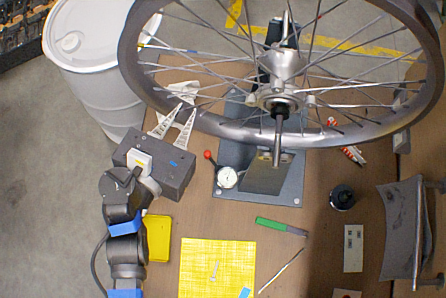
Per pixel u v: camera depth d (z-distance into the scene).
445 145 0.642
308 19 2.116
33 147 1.834
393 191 0.694
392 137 0.951
